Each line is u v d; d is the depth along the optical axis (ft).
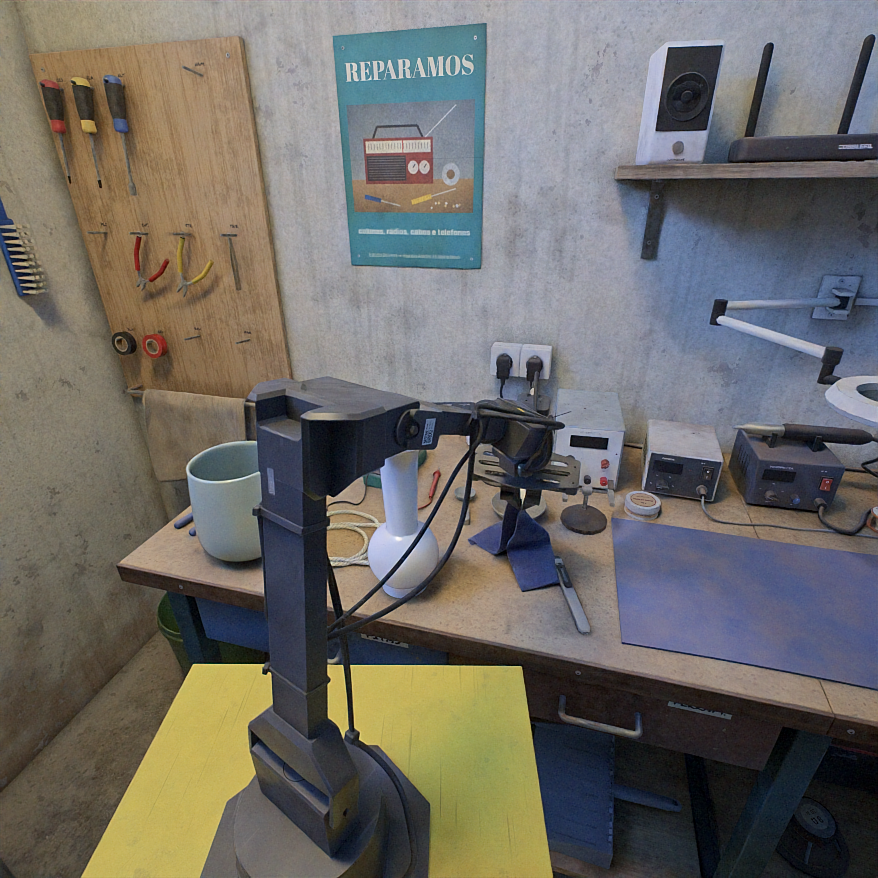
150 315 4.530
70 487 4.569
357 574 2.636
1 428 3.962
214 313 4.344
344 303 4.052
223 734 1.947
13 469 4.082
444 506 3.172
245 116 3.577
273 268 4.027
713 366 3.526
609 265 3.425
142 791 1.768
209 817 1.694
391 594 2.493
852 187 2.915
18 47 3.779
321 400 1.060
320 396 1.079
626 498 3.083
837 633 2.253
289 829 1.420
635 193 3.208
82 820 4.086
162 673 5.295
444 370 4.073
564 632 2.288
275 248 4.006
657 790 3.565
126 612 5.328
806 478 2.978
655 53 2.632
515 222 3.465
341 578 2.611
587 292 3.536
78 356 4.502
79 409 4.568
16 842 3.954
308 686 1.220
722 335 3.427
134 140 3.868
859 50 2.668
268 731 1.342
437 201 3.531
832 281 3.117
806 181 2.958
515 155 3.293
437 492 3.313
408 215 3.623
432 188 3.504
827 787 3.571
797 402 3.483
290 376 4.441
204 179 3.855
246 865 1.346
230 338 4.411
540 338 3.760
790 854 3.209
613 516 3.061
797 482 3.000
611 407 3.386
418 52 3.183
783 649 2.181
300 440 1.000
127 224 4.196
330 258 3.922
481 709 2.027
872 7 2.589
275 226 3.928
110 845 1.626
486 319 3.805
